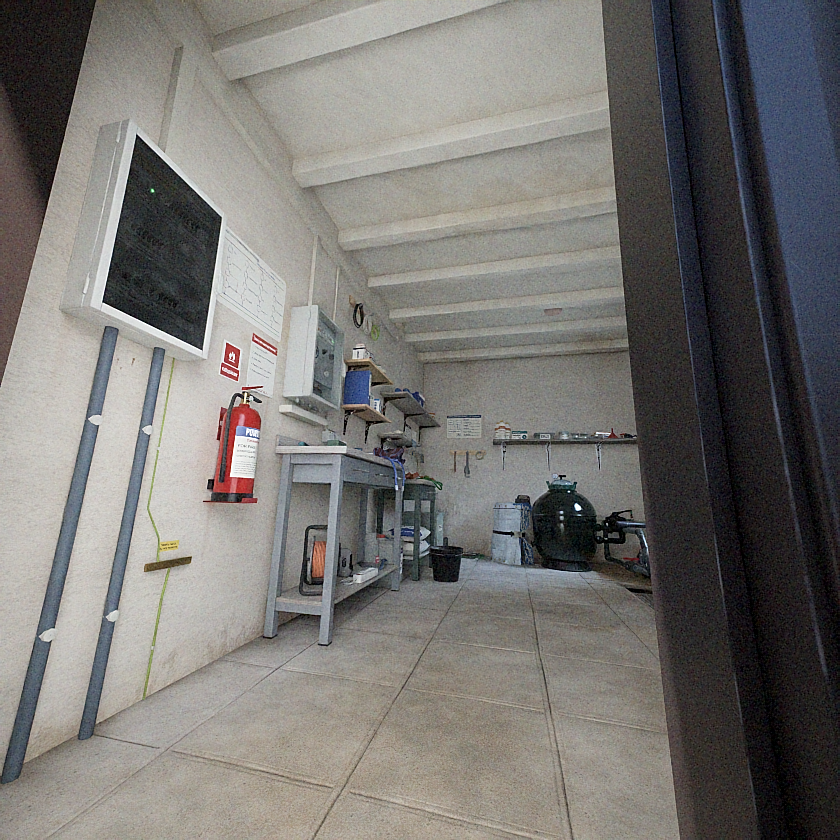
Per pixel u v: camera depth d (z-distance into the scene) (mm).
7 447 937
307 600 1785
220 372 1603
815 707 161
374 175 2299
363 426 3141
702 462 220
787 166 189
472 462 4964
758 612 195
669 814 860
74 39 737
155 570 1303
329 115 1953
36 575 987
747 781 189
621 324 3889
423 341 4427
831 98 188
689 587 269
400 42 1639
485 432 5004
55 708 1026
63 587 1008
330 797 869
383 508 3353
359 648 1702
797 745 172
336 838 768
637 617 2326
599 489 4529
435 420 4740
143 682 1259
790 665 174
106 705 1148
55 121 700
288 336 2107
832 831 156
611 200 2311
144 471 1271
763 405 186
